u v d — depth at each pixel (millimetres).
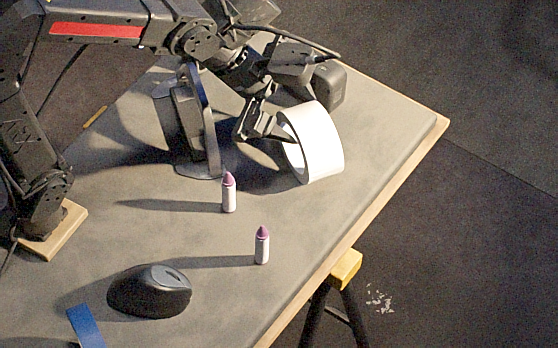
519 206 2288
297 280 1355
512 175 2334
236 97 1506
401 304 2157
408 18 2565
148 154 1451
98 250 1371
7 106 1118
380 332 2123
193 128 1452
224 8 1217
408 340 2115
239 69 1282
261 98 1319
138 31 1145
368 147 1466
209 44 1215
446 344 2112
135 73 2455
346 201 1419
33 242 1357
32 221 1298
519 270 2205
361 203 1419
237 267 1363
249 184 1430
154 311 1302
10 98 1107
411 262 2209
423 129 1486
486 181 2321
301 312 2143
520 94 2451
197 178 1429
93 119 1538
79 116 2386
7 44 1017
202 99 1383
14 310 1322
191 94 1481
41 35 1060
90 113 2392
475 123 2403
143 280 1275
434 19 2565
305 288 1382
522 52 2518
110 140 1462
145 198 1414
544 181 2324
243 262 1367
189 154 1453
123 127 1474
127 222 1394
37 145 1203
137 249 1373
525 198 2300
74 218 1378
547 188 2315
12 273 1350
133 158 1447
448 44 2525
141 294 1280
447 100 2436
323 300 1484
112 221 1394
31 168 1232
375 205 1452
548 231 2257
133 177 1431
